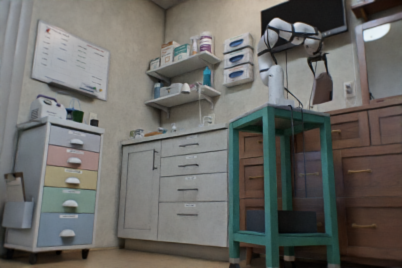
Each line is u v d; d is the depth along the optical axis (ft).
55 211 6.625
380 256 5.200
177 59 10.250
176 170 8.271
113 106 9.752
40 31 8.270
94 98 9.284
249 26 9.554
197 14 10.978
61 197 6.755
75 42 8.994
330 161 5.318
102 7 9.884
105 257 7.484
